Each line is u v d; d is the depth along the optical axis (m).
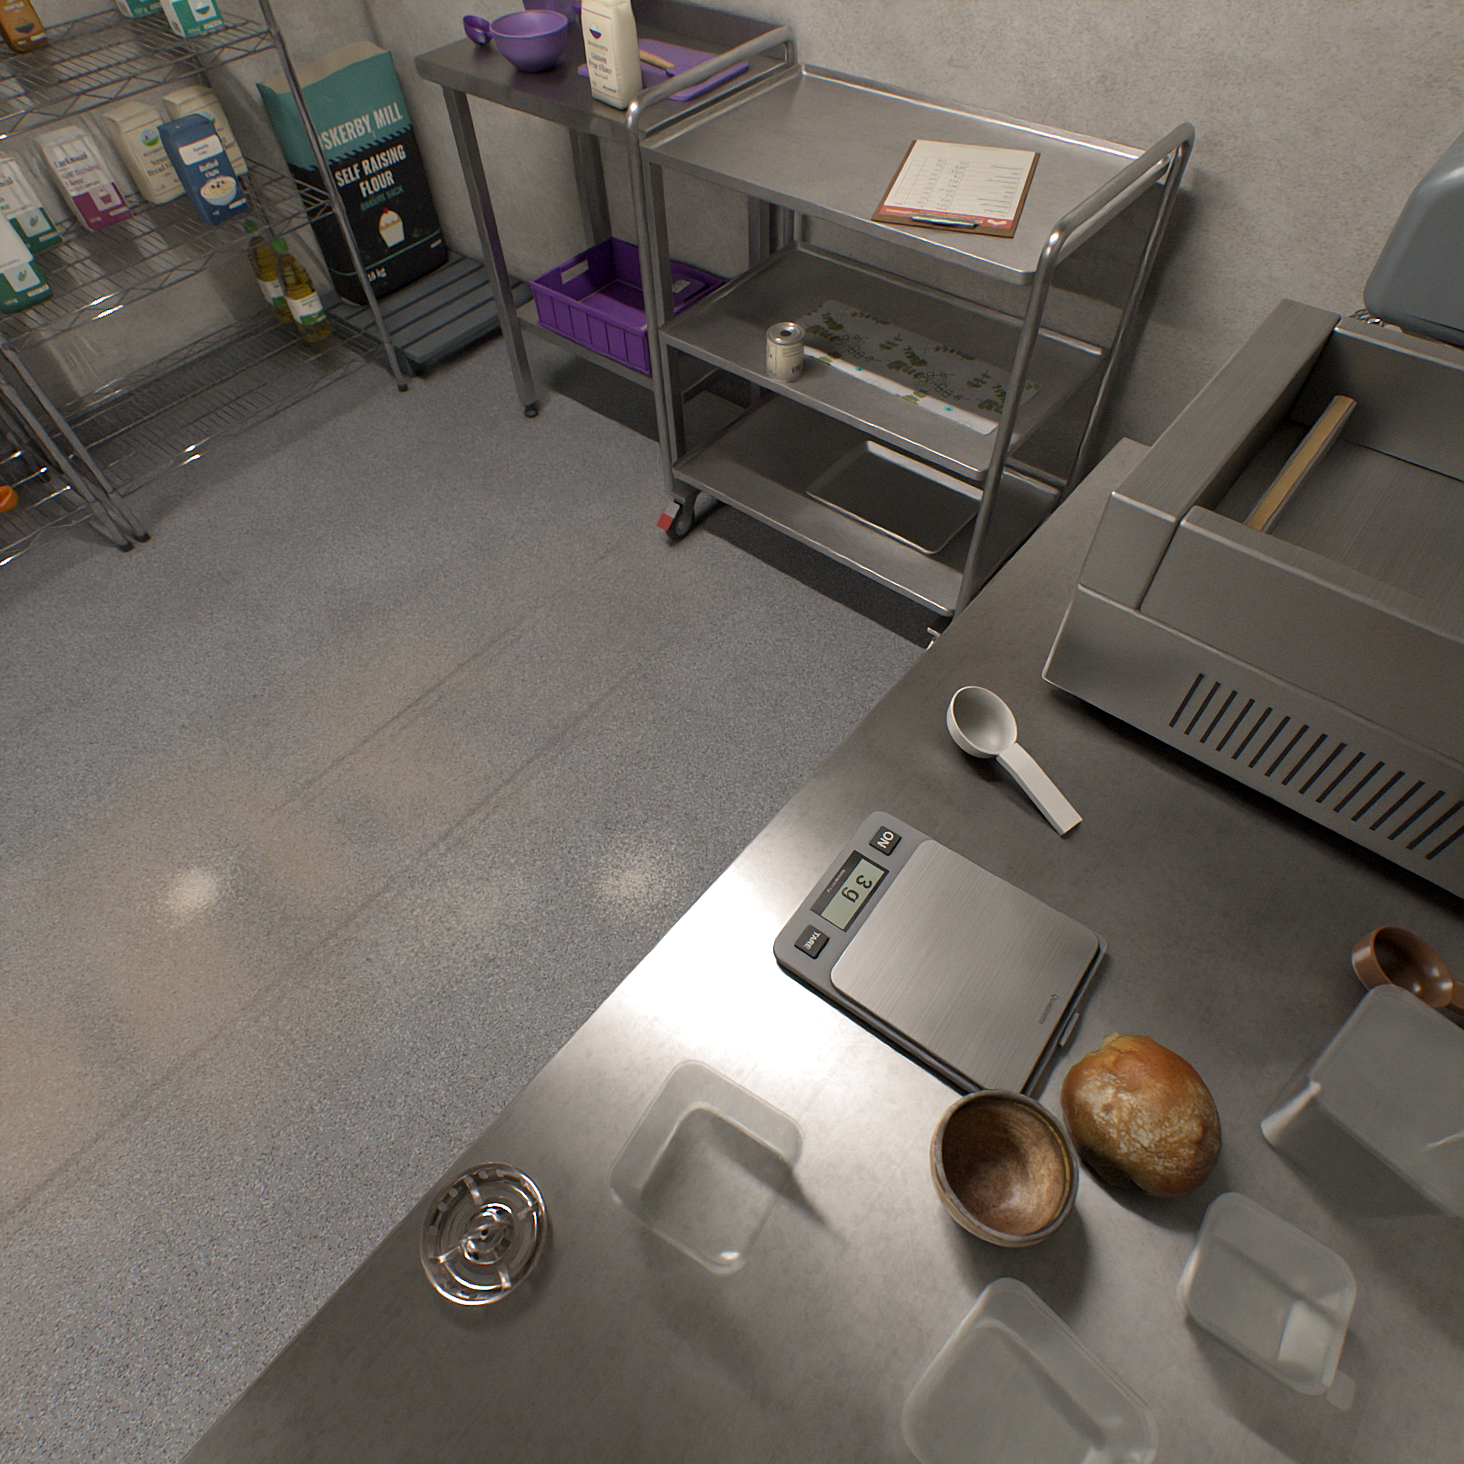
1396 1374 0.547
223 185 2.229
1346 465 0.839
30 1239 1.420
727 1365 0.560
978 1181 0.606
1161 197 1.561
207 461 2.610
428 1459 0.537
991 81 1.683
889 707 0.863
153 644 2.182
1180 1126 0.578
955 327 1.903
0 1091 1.559
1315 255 1.530
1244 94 1.454
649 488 2.477
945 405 1.736
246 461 2.605
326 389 2.813
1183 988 0.692
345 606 2.239
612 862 1.789
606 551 2.330
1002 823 0.783
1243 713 0.731
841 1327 0.569
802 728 1.972
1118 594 0.737
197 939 1.717
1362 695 0.654
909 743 0.837
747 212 2.228
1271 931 0.717
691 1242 0.600
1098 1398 0.544
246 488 2.531
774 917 0.737
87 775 1.955
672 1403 0.549
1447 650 0.595
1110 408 1.943
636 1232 0.605
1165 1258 0.586
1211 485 0.701
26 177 2.240
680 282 2.319
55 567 2.358
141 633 2.205
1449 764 0.646
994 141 1.622
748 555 2.305
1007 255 1.374
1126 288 1.763
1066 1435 0.534
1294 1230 0.594
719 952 0.721
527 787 1.901
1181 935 0.717
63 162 2.148
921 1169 0.622
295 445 2.644
